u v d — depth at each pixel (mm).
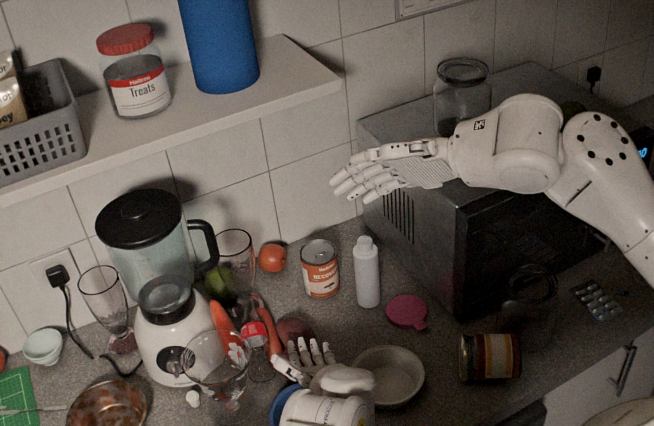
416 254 1349
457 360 1226
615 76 1795
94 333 1370
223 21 994
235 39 1020
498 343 1140
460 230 1149
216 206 1398
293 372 995
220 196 1389
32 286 1287
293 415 828
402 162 807
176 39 1162
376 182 873
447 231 1191
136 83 987
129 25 1013
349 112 1430
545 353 1214
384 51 1386
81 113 1073
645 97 1919
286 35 1261
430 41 1428
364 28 1333
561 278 1363
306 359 1102
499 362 1126
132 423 1176
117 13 1087
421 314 1311
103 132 1013
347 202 1567
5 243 1210
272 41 1219
